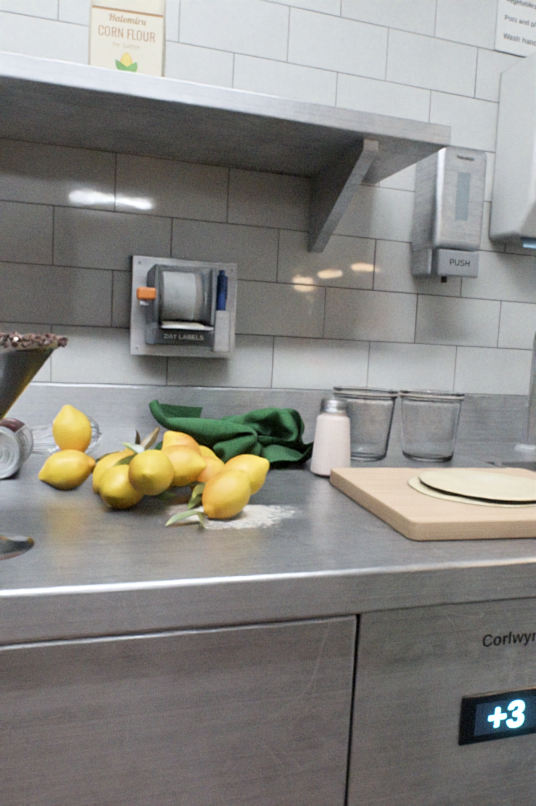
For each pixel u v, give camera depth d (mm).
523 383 1354
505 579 559
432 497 701
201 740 504
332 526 638
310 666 525
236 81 1113
